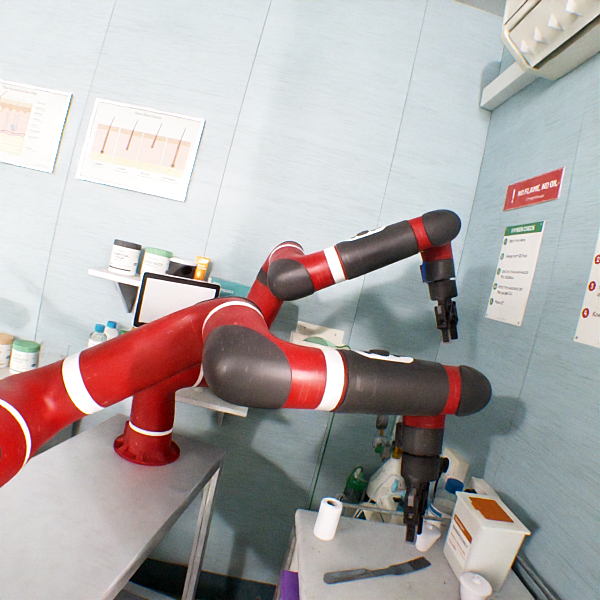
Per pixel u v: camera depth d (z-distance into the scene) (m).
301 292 1.002
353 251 0.977
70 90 1.496
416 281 1.609
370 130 1.564
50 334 1.552
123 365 0.651
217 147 1.540
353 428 1.634
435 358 1.632
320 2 1.521
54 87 1.491
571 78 1.068
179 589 1.637
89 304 1.553
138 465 1.163
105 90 1.503
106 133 1.508
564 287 0.946
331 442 1.633
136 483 1.070
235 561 1.649
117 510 0.934
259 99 1.536
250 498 1.633
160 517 0.956
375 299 1.606
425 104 1.568
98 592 0.689
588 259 0.880
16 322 1.542
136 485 1.061
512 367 1.092
